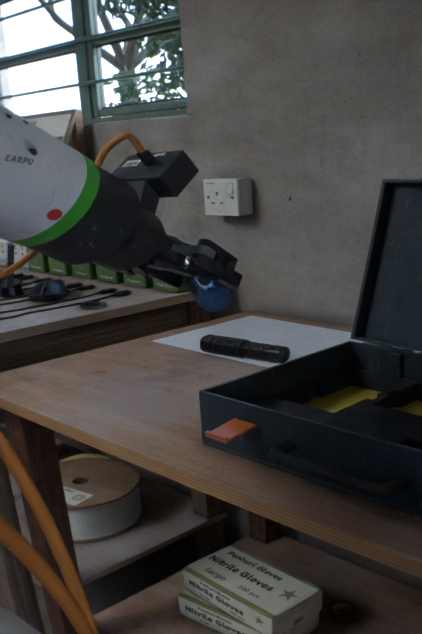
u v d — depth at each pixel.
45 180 0.500
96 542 1.526
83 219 0.541
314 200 1.245
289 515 0.623
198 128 1.382
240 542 1.506
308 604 1.147
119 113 1.737
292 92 1.206
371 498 0.632
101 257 0.604
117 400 0.927
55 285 1.348
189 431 0.814
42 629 1.345
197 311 1.444
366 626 1.206
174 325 1.426
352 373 0.920
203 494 1.594
